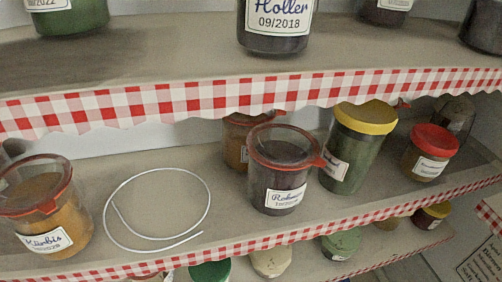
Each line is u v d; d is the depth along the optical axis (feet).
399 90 0.968
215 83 0.753
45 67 0.770
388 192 1.663
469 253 2.452
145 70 0.768
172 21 1.210
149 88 0.709
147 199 1.524
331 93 0.889
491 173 1.847
